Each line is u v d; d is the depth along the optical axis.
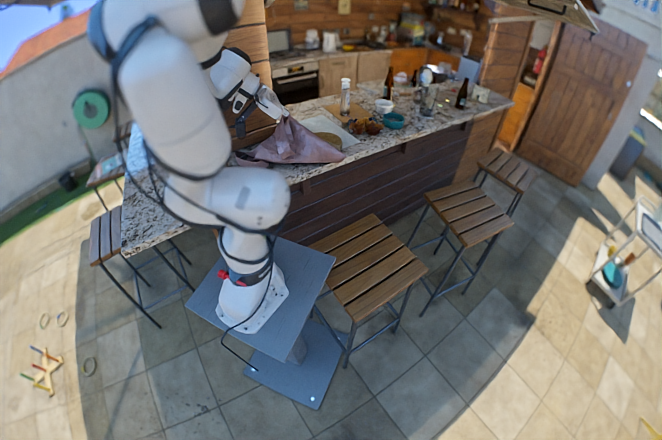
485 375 1.244
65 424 0.793
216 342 1.399
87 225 2.021
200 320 1.491
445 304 1.602
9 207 1.986
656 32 1.821
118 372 1.156
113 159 1.493
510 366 1.259
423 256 1.883
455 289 1.678
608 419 0.821
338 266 0.967
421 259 1.864
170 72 0.214
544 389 1.110
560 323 1.409
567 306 1.495
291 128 0.834
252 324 0.606
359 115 1.141
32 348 0.964
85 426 0.841
